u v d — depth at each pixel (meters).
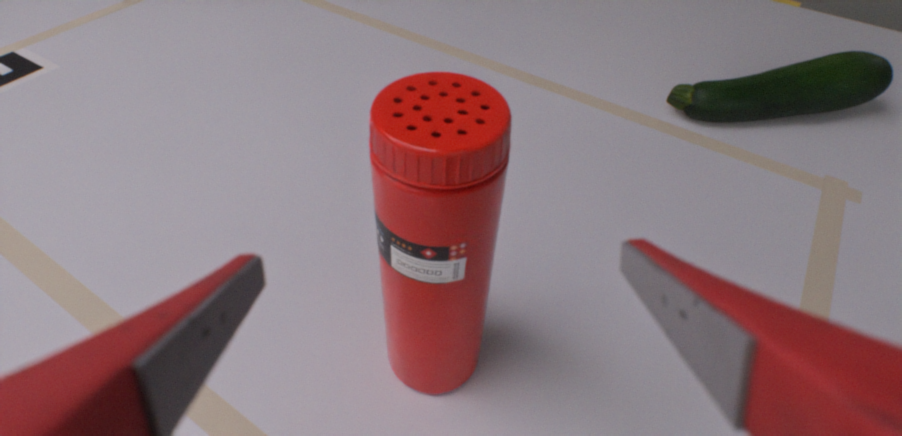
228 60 0.526
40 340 0.305
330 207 0.387
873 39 0.596
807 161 0.439
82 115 0.457
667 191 0.409
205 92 0.486
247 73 0.511
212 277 0.088
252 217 0.377
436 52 0.549
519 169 0.422
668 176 0.421
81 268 0.342
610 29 0.595
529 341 0.313
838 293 0.344
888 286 0.349
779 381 0.056
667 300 0.082
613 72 0.530
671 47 0.570
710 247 0.369
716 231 0.380
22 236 0.359
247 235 0.365
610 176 0.419
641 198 0.402
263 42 0.553
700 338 0.071
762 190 0.412
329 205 0.388
